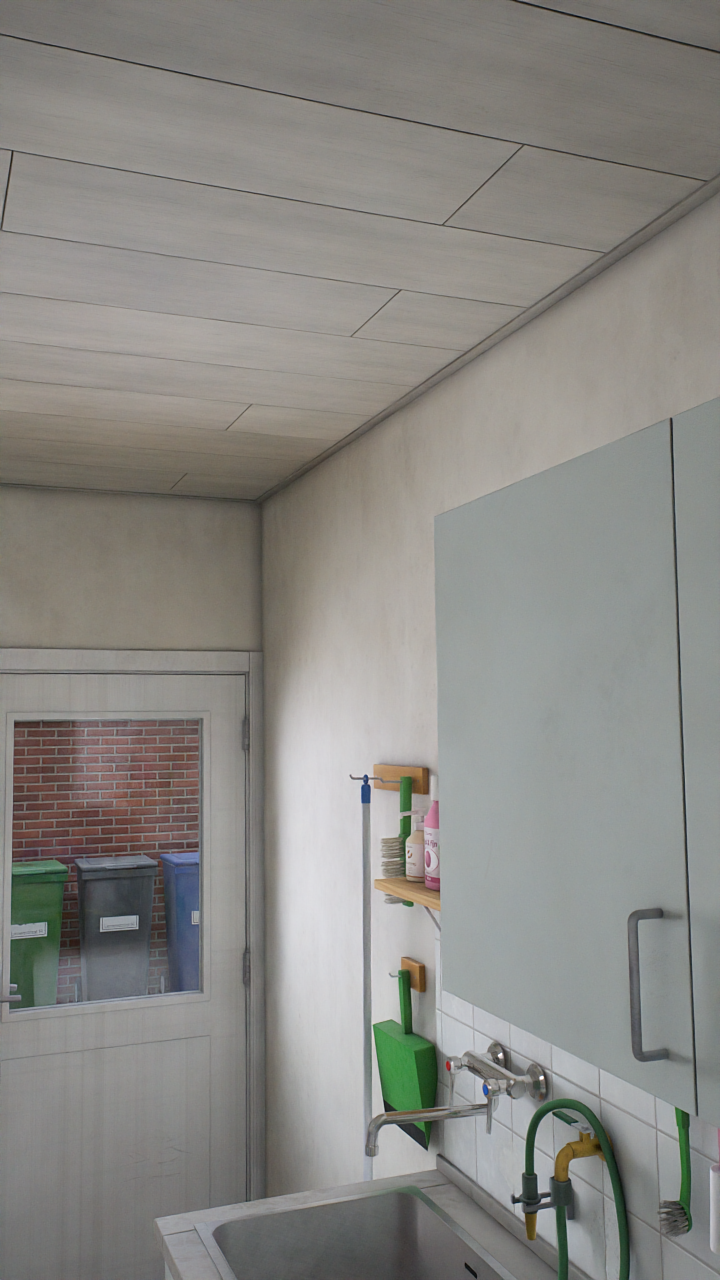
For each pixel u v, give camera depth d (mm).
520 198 1621
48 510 3508
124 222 1683
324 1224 2194
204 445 3006
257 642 3725
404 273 1882
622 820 1201
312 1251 2181
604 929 1229
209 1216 2161
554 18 1214
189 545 3665
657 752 1146
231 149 1475
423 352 2279
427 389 2512
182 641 3631
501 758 1454
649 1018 1152
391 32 1233
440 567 1637
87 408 2649
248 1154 3580
